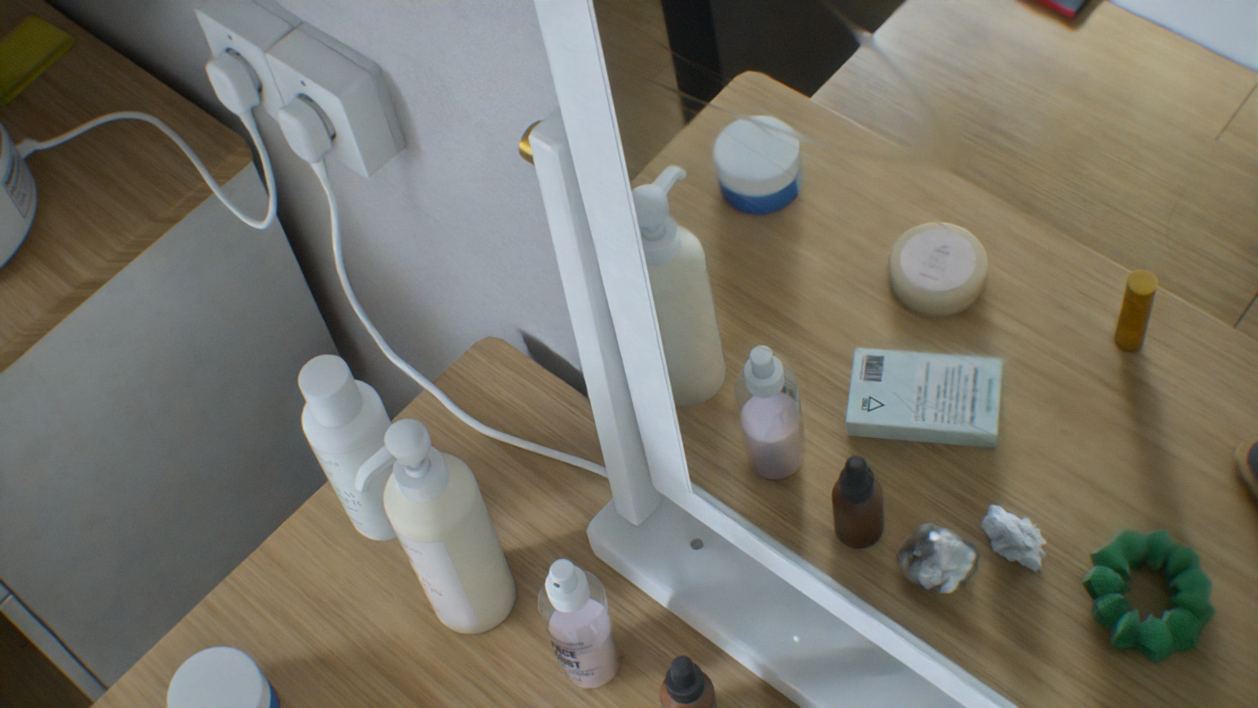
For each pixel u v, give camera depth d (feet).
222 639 3.376
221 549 4.969
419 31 3.045
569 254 2.553
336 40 3.358
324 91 3.279
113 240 3.952
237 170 4.118
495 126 3.108
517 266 3.547
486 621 3.273
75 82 4.346
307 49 3.353
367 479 2.791
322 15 3.325
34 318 3.827
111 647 4.769
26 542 4.219
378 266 4.260
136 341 4.168
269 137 4.152
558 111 2.370
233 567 5.073
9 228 3.877
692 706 2.967
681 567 3.245
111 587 4.620
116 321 4.067
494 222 3.460
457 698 3.232
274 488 5.028
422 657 3.298
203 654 3.192
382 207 3.907
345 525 3.515
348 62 3.310
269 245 4.398
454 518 2.931
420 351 4.536
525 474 3.541
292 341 4.709
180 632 3.398
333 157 3.905
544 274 3.467
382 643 3.328
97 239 3.962
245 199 4.221
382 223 3.991
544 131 2.348
